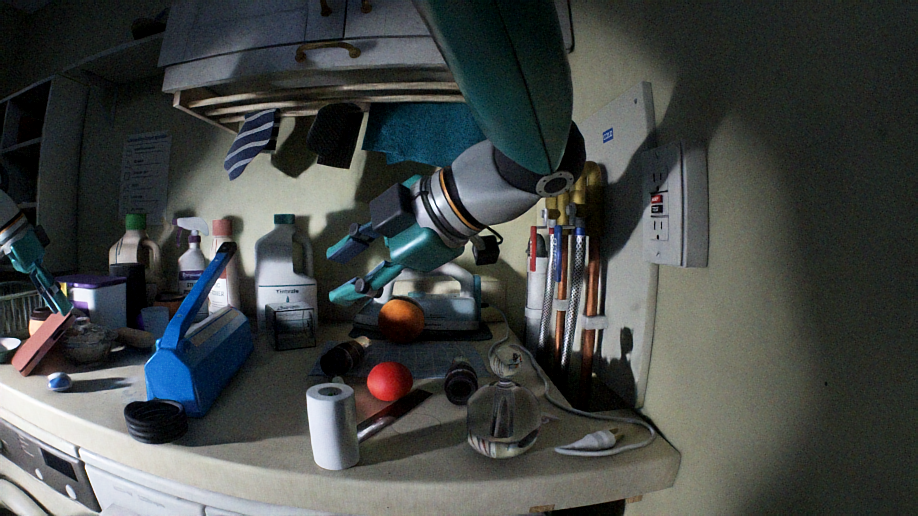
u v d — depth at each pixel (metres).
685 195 0.300
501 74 0.188
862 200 0.131
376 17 0.602
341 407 0.319
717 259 0.289
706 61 0.277
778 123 0.201
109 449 0.302
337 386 0.348
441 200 0.308
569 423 0.408
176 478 0.303
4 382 0.310
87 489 0.329
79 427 0.302
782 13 0.168
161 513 0.328
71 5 0.893
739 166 0.254
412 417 0.439
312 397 0.319
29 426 0.328
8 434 0.327
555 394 0.495
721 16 0.239
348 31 0.604
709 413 0.277
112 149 0.925
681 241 0.303
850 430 0.121
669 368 0.357
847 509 0.099
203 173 0.931
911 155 0.089
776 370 0.203
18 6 0.789
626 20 0.417
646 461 0.306
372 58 0.602
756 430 0.211
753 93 0.223
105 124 0.921
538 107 0.210
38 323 0.439
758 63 0.210
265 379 0.529
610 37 0.472
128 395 0.397
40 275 0.386
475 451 0.360
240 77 0.605
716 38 0.255
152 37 0.706
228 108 0.726
